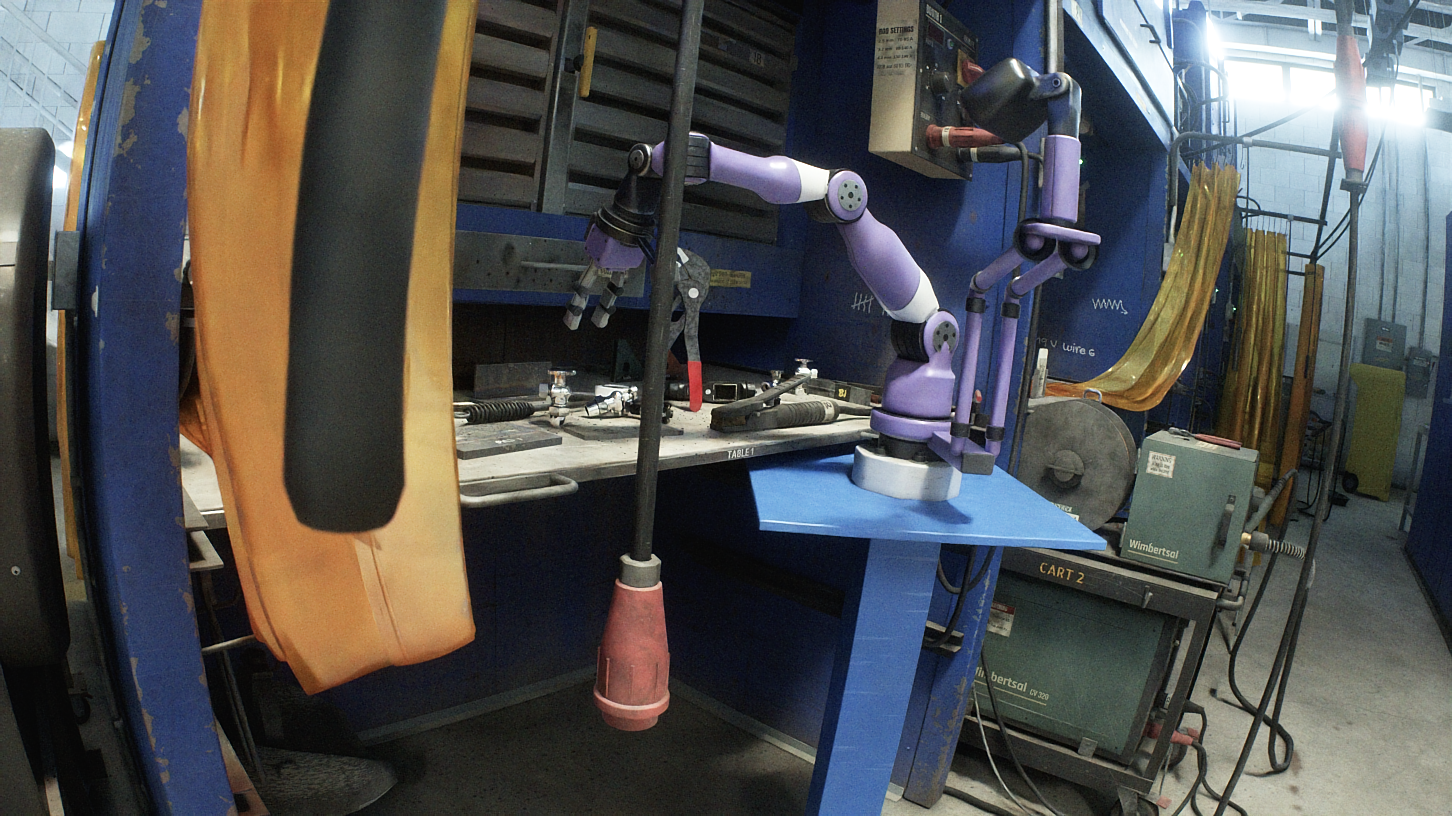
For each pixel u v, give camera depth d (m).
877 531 0.859
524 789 1.591
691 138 0.804
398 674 1.707
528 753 1.739
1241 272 4.678
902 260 0.953
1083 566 1.529
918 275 0.972
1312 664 2.299
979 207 1.500
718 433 1.093
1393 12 3.302
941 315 0.999
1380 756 1.574
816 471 1.114
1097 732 1.556
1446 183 5.610
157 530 0.420
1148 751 1.575
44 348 0.737
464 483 0.734
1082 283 2.710
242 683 0.956
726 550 1.992
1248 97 7.393
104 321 0.373
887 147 1.323
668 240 0.684
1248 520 1.745
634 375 1.535
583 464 0.843
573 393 1.212
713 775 1.742
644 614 0.724
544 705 1.976
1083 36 1.570
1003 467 1.500
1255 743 1.800
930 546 1.032
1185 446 1.422
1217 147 2.309
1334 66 1.004
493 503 0.707
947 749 1.598
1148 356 2.550
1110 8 1.659
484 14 1.102
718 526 2.019
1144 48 1.976
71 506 2.634
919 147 1.302
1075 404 1.608
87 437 0.612
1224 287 4.632
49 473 0.735
